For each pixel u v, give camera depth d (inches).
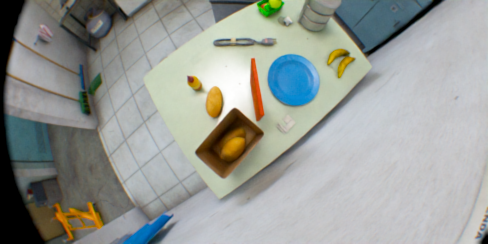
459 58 5.58
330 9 20.70
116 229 24.59
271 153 22.91
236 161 19.33
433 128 5.41
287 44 26.19
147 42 54.60
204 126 22.75
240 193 21.16
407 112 9.01
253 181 23.02
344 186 8.46
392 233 3.21
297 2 28.31
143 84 51.55
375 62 36.48
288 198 11.92
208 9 59.33
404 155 6.26
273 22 26.80
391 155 7.26
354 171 9.05
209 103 21.49
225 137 21.00
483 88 2.35
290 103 23.69
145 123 49.22
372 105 16.10
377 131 10.88
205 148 19.32
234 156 19.50
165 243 14.79
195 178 47.85
